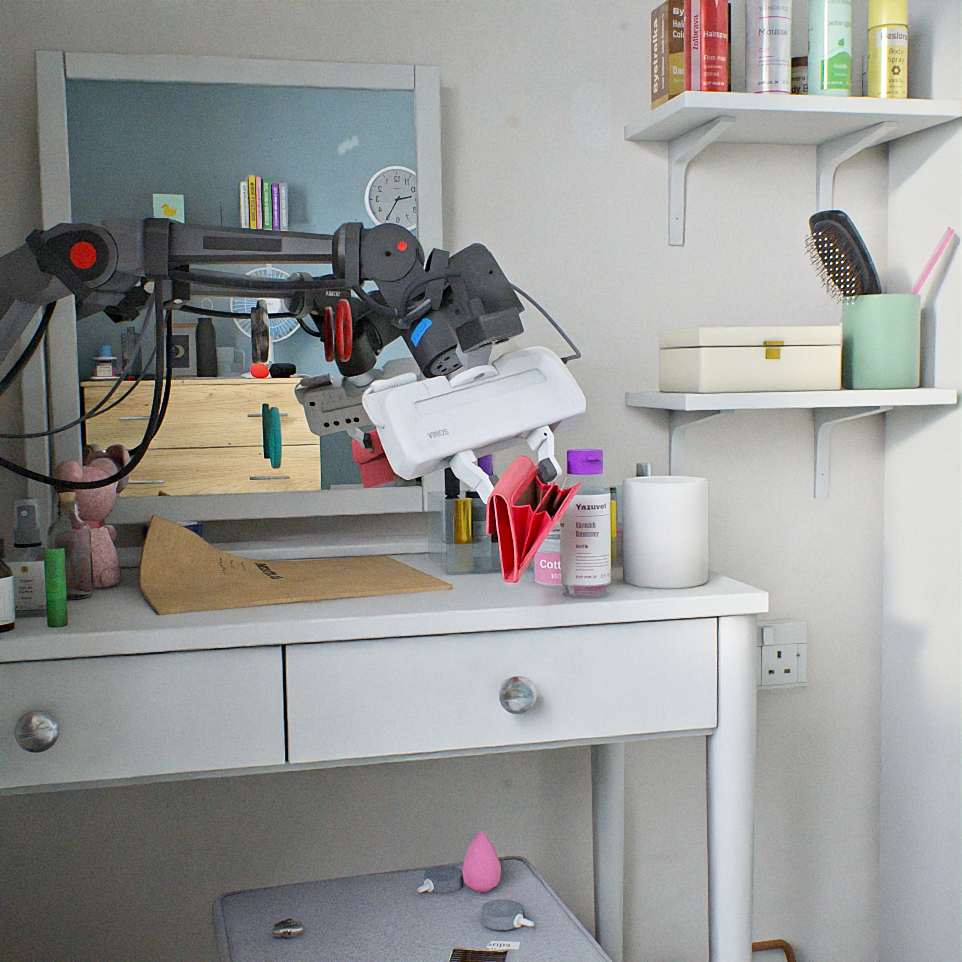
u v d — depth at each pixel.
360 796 1.537
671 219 1.557
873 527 1.665
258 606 1.126
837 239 1.413
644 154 1.550
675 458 1.583
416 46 1.476
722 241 1.583
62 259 1.110
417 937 1.143
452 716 1.110
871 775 1.696
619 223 1.550
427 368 1.120
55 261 1.108
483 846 1.237
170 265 1.149
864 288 1.446
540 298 1.536
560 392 1.136
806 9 1.582
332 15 1.451
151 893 1.489
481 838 1.241
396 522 1.519
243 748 1.070
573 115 1.526
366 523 1.510
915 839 1.599
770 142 1.571
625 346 1.566
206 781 1.493
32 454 1.351
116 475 1.176
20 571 1.085
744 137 1.534
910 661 1.596
